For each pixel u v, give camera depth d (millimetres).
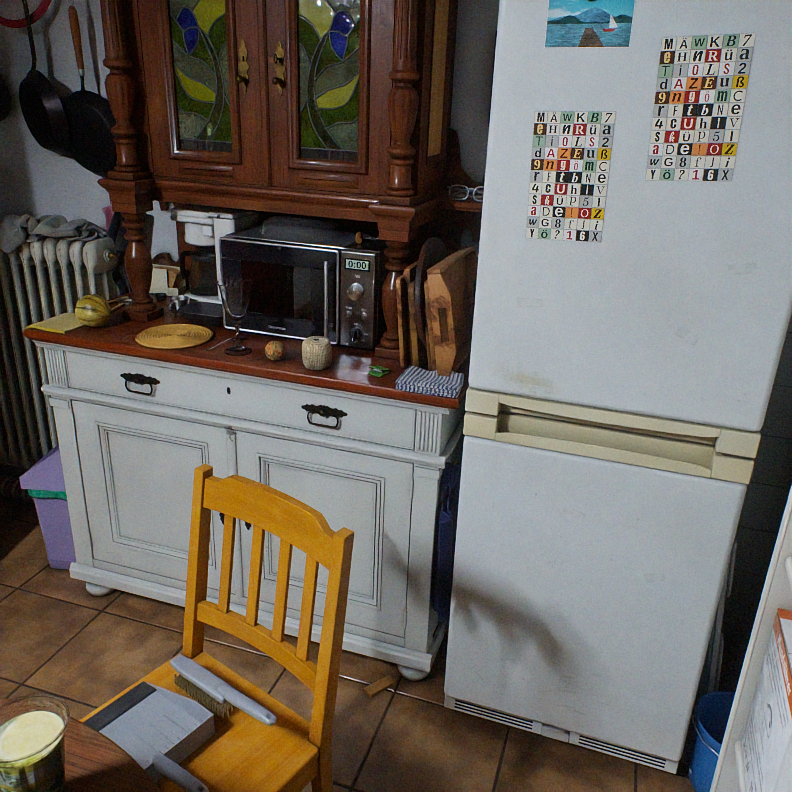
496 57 1386
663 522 1606
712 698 1889
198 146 2178
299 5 2085
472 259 2059
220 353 1962
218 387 1982
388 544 1990
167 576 2301
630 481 1596
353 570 2073
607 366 1522
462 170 2103
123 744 1371
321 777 1420
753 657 1026
